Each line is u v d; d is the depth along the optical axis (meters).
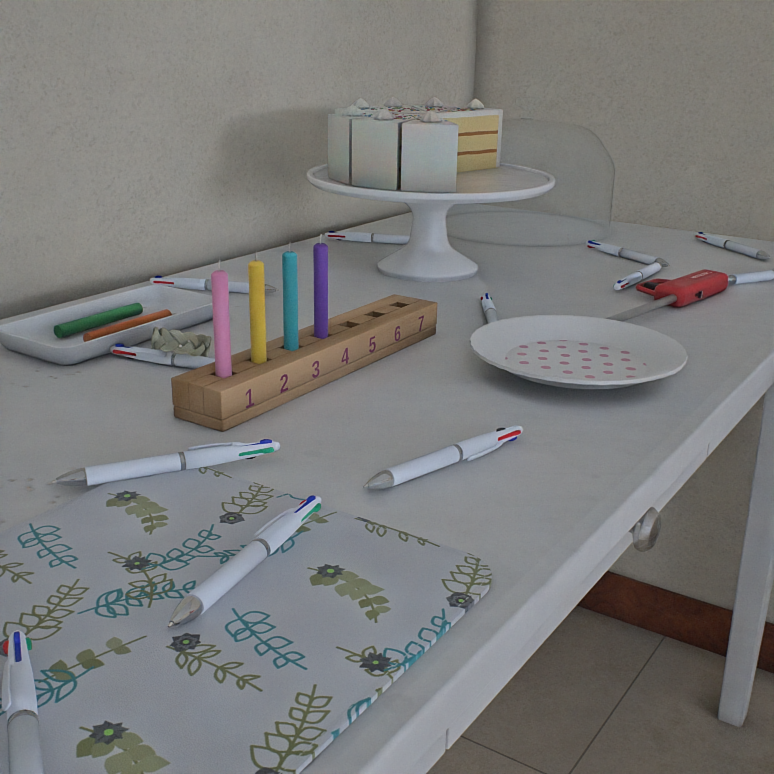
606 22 1.535
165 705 0.422
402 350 0.897
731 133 1.478
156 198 1.137
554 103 1.618
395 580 0.521
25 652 0.439
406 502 0.613
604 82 1.563
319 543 0.556
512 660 0.622
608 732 1.533
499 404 0.775
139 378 0.814
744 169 1.483
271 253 1.258
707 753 1.493
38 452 0.673
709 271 1.116
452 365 0.860
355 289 1.098
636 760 1.475
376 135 1.036
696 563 1.711
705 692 1.630
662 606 1.764
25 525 0.569
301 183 1.353
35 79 0.971
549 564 0.546
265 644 0.465
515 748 1.495
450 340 0.928
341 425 0.728
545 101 1.626
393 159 1.035
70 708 0.419
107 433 0.706
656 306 1.013
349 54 1.382
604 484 0.643
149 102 1.098
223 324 0.716
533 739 1.514
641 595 1.781
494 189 1.069
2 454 0.669
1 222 0.973
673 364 0.792
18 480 0.632
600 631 1.788
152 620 0.482
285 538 0.549
